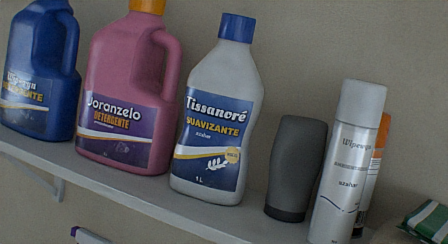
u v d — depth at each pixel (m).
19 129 0.920
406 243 0.588
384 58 0.768
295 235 0.701
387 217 0.775
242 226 0.698
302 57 0.829
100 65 0.835
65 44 0.900
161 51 0.874
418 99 0.747
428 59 0.738
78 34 0.900
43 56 0.915
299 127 0.721
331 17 0.804
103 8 1.014
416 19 0.743
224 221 0.704
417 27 0.743
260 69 0.864
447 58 0.725
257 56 0.865
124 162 0.827
